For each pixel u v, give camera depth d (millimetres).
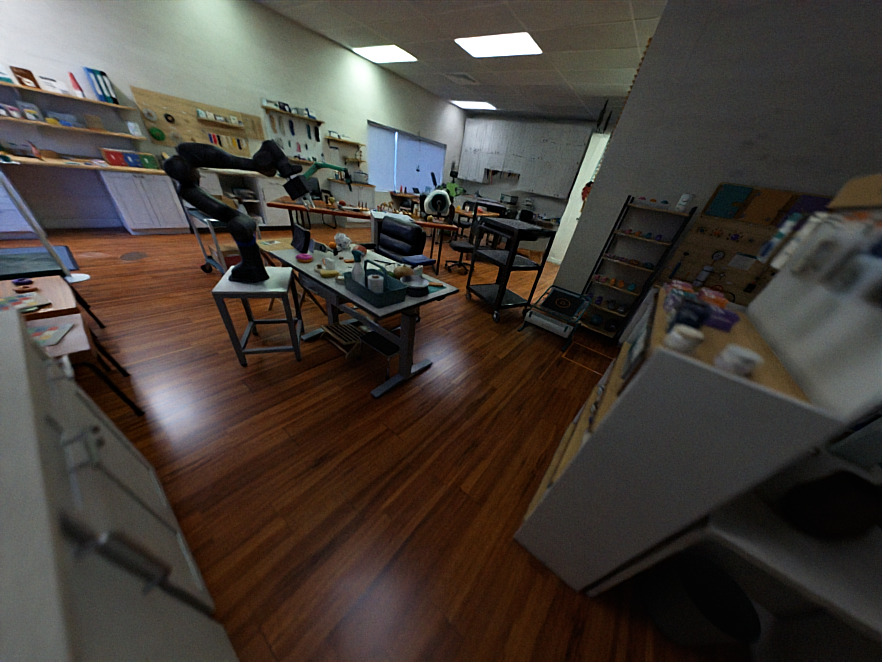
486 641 943
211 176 3815
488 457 1573
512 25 3167
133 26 3129
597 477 819
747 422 544
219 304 1583
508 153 7369
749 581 1020
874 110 1805
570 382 2345
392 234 2466
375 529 1174
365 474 1371
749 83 2060
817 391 541
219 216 1496
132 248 3207
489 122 7361
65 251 2859
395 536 1164
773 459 542
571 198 5574
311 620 917
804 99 1946
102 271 2645
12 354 582
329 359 2082
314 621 917
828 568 633
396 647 897
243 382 1750
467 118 7672
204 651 635
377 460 1445
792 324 729
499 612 1012
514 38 3424
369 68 5227
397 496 1305
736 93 2113
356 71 5081
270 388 1744
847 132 1894
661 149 2479
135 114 3412
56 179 3178
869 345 491
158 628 516
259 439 1437
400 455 1492
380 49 4553
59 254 2782
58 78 2929
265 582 978
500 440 1691
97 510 536
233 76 3908
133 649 421
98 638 371
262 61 4065
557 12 2792
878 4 1670
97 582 434
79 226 3462
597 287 3251
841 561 653
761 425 533
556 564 1111
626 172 2689
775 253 2220
